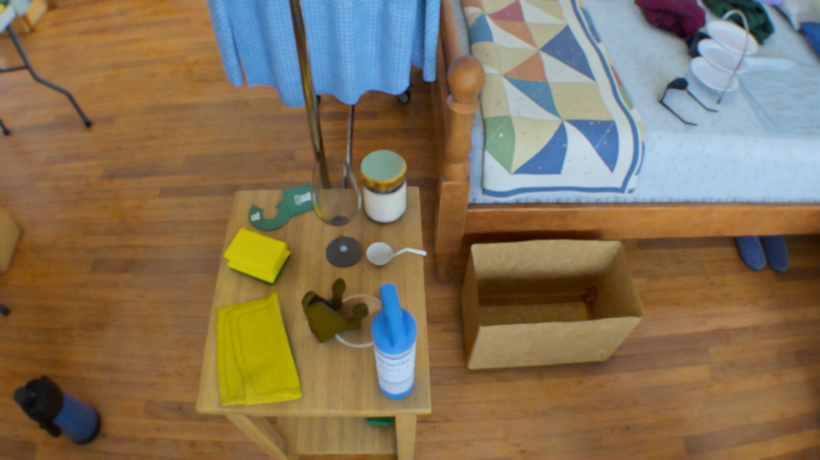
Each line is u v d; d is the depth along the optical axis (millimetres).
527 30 1478
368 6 1042
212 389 792
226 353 830
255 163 1960
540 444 1361
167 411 1374
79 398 1371
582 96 1296
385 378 730
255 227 986
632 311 1342
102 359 1454
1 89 2291
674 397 1439
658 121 1284
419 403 795
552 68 1365
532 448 1355
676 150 1264
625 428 1386
